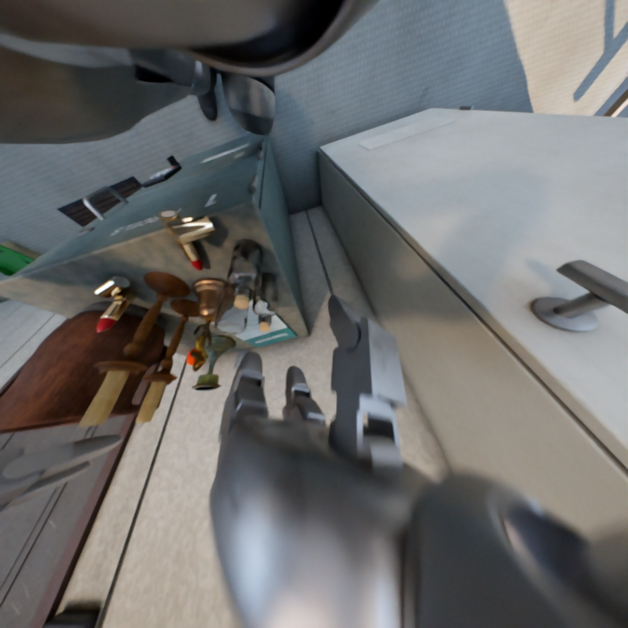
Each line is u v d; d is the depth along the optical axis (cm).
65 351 19.6
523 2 54.3
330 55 57.9
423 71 63.4
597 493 11.5
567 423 12.3
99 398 14.5
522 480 16.5
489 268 19.1
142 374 25.9
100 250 18.6
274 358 47.9
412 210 29.3
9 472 10.0
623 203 20.1
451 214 26.2
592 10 57.2
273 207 33.9
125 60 5.5
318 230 83.6
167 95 9.3
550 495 14.4
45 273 20.1
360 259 51.1
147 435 43.4
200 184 29.7
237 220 17.8
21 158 68.6
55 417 17.2
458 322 20.0
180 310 27.9
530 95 72.5
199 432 40.9
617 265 16.1
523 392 14.7
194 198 24.6
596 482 11.5
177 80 10.6
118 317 21.9
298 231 87.6
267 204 27.1
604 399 11.3
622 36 62.6
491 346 16.7
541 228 20.7
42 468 10.9
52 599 29.1
